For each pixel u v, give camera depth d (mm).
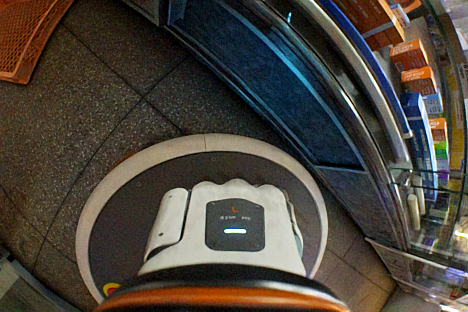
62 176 394
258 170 294
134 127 464
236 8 228
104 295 210
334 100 268
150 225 242
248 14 227
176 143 253
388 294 1340
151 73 472
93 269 208
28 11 263
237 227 72
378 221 506
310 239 339
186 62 502
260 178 294
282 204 98
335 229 727
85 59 401
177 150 253
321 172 544
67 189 399
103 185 221
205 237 66
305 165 646
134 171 234
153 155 242
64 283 365
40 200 362
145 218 240
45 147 371
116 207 226
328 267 738
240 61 383
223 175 274
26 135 342
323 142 433
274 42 250
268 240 66
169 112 494
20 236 313
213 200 96
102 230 218
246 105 566
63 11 331
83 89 408
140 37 453
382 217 461
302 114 401
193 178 261
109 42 422
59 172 390
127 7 426
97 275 210
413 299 1047
